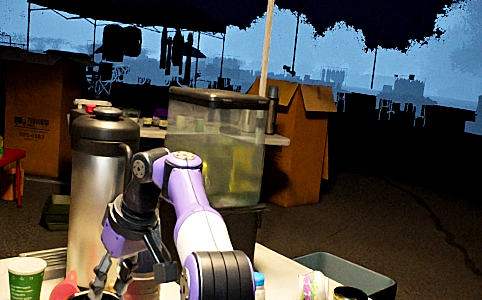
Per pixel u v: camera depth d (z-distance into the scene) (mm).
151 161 665
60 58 5273
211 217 541
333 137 11890
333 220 5060
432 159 10104
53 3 10750
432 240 4767
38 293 1131
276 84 5359
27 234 3790
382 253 4251
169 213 1394
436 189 7174
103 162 1175
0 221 3996
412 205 6062
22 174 4699
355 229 4841
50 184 5211
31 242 3647
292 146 5252
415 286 3632
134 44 11972
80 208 1196
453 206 6249
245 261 480
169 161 641
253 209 1385
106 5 10630
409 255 4277
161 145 8231
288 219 4921
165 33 10523
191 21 14038
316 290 1275
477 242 4864
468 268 4123
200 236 514
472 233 5153
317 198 5667
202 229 522
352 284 2018
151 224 705
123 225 695
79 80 5805
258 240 4228
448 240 4824
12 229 3856
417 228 5111
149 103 15176
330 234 4603
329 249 4203
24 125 5471
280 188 5382
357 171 7879
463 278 3891
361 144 11189
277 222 4785
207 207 556
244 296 464
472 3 47642
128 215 695
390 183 7233
